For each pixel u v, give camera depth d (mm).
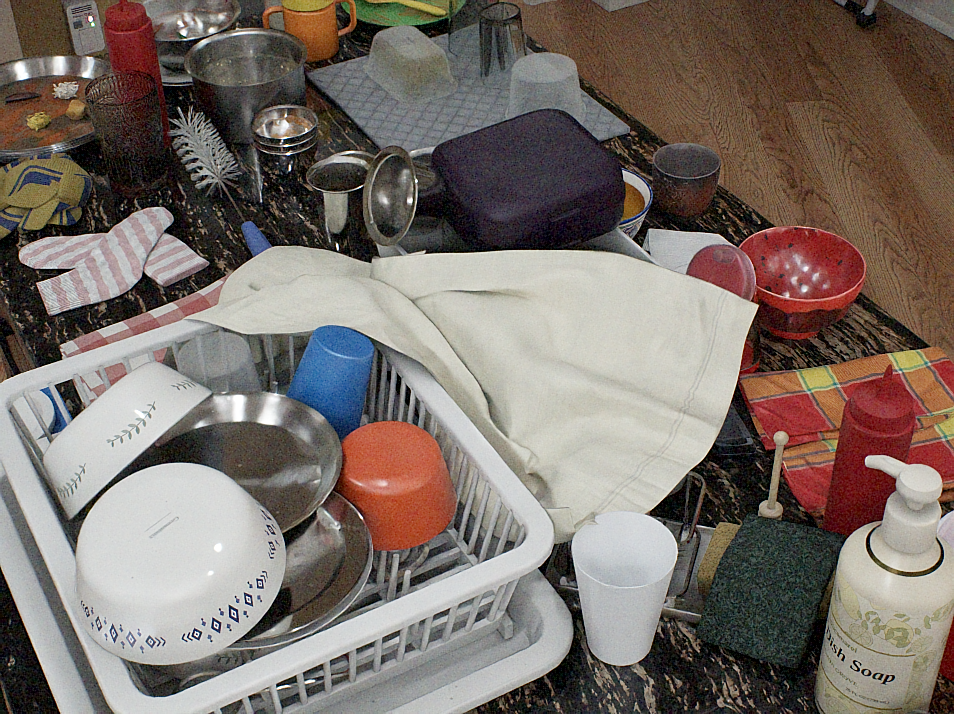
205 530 1022
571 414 1276
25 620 1177
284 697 1113
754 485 1316
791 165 3431
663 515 1290
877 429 1127
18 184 1658
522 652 1138
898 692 1054
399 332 1294
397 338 1277
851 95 3677
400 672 1136
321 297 1343
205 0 1966
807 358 1452
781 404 1387
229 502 1037
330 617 1054
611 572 1176
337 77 1904
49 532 1121
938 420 1361
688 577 1207
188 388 1176
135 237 1615
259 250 1576
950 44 3871
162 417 1140
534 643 1147
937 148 3473
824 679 1096
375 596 1221
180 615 998
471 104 1848
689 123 3591
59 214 1653
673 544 1121
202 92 1771
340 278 1360
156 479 1055
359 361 1222
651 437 1257
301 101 1810
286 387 1383
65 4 3435
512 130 1458
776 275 1508
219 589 1004
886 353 1455
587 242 1494
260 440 1197
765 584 1164
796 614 1148
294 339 1424
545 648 1141
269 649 1123
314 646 1028
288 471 1164
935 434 1348
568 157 1413
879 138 3514
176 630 1004
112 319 1531
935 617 1008
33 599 1193
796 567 1165
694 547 1234
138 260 1586
